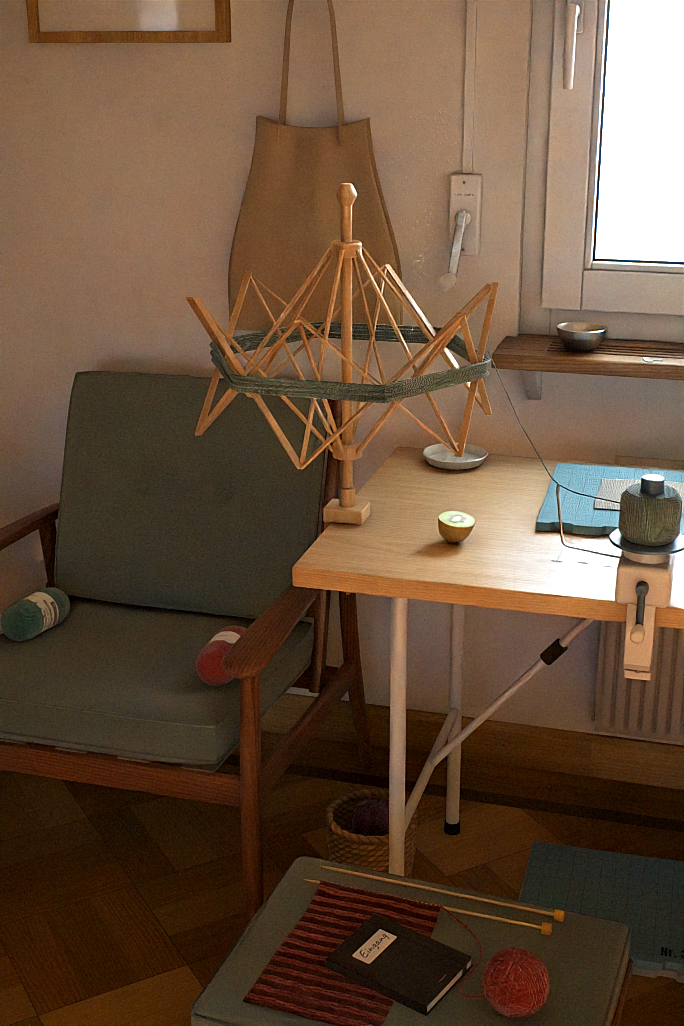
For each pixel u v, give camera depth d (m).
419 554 1.940
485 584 1.835
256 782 2.116
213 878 2.460
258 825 2.139
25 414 2.900
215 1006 1.616
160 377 2.587
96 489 2.606
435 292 2.563
